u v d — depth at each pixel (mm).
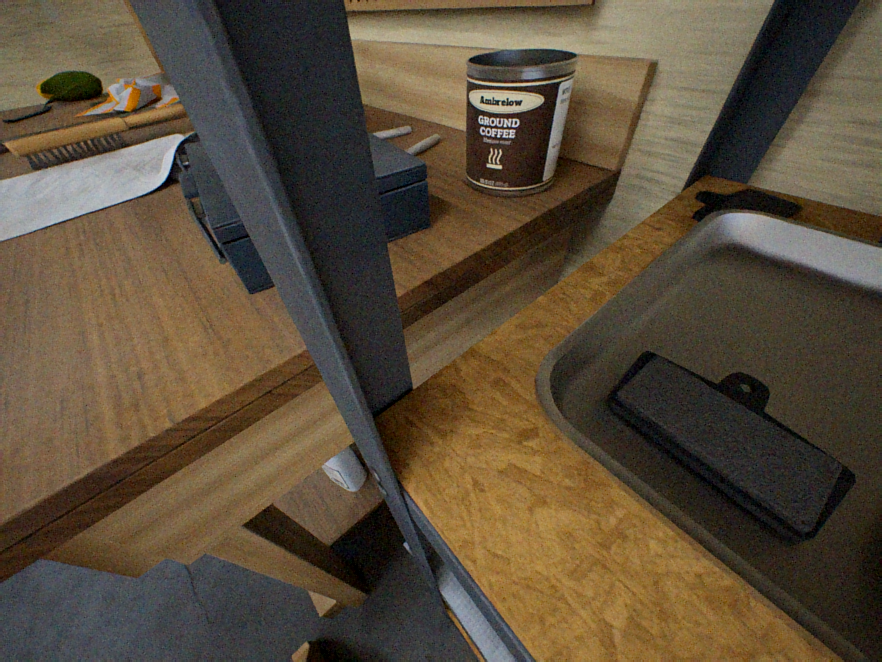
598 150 381
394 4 489
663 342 176
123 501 190
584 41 354
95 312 258
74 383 209
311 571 511
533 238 338
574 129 389
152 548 250
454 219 326
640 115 349
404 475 138
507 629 113
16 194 438
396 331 138
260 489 297
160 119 586
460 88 481
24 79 1256
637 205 396
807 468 119
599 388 159
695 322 185
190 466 233
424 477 137
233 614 811
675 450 132
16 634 809
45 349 232
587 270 226
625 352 173
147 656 767
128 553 262
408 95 569
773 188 301
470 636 389
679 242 199
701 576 110
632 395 144
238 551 358
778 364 162
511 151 320
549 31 375
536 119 300
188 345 227
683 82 311
